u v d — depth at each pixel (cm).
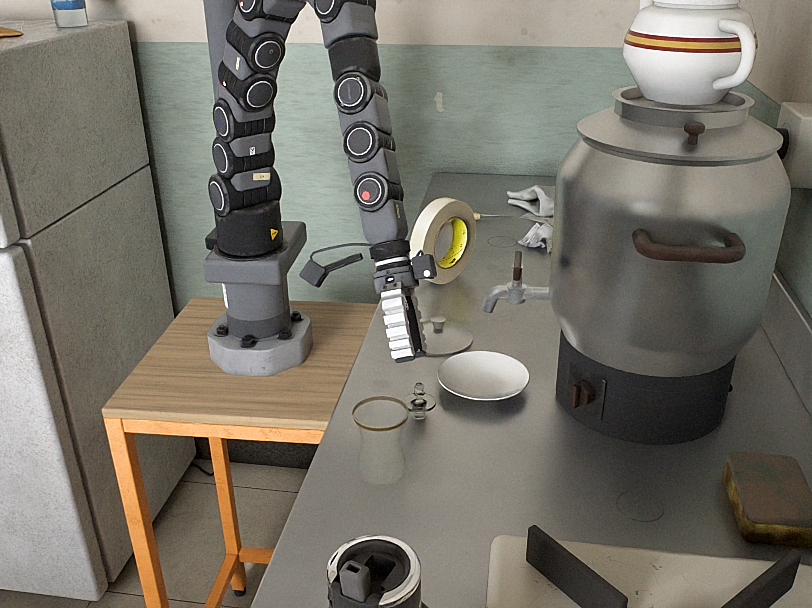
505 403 88.9
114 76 162.0
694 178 67.8
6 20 168.4
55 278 145.7
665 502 73.5
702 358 75.0
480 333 104.1
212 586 178.3
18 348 140.3
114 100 162.6
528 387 91.9
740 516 69.6
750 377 93.4
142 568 124.7
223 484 160.7
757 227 69.4
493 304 86.4
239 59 98.4
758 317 76.4
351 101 84.4
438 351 98.7
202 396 113.6
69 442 153.6
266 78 100.8
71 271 150.8
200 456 220.5
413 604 37.2
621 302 73.6
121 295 170.6
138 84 174.8
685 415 79.6
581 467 78.4
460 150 170.1
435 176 168.5
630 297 72.9
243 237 111.8
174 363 122.3
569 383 84.3
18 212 134.9
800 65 99.0
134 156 172.5
